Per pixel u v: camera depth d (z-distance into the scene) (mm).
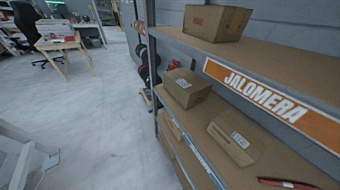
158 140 1381
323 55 319
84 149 1233
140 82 2397
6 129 786
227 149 433
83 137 1341
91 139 1329
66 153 1188
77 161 1137
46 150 1074
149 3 461
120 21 6495
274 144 489
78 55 3314
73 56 3228
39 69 2513
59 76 2348
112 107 1762
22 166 789
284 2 378
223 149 454
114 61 3164
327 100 134
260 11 440
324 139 128
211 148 454
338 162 385
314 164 442
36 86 2032
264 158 437
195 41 340
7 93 1835
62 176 1032
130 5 1894
